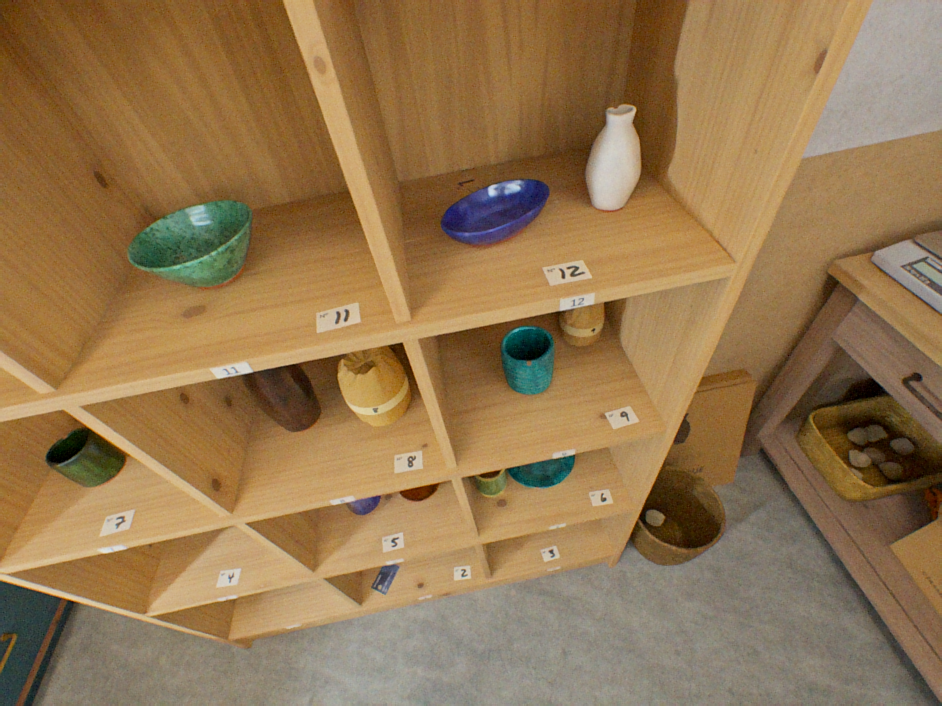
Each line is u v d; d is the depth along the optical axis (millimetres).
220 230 594
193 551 1062
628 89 654
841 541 1226
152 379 464
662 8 531
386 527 1051
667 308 668
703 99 489
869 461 1327
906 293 915
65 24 506
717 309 542
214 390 753
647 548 1262
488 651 1273
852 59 699
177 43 535
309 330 488
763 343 1245
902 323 880
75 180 546
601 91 661
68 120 554
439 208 637
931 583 1100
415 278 531
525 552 1315
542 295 485
